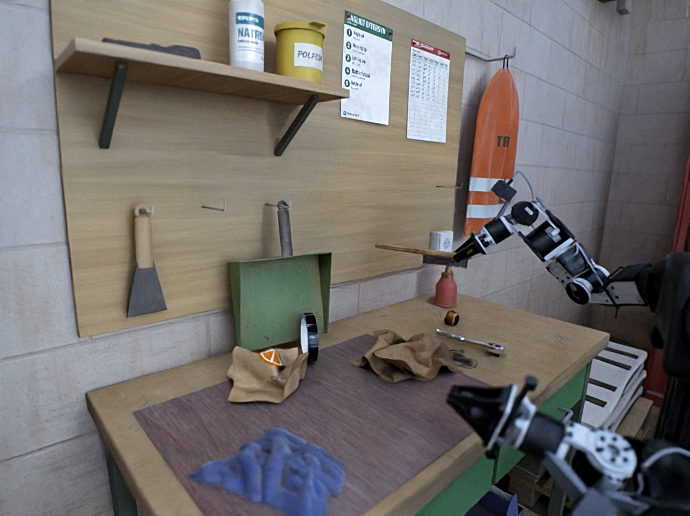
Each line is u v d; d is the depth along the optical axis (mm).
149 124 796
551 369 974
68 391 796
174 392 827
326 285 1053
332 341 1106
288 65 856
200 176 884
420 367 933
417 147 1356
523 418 516
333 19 1045
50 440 787
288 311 1019
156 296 830
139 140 789
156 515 527
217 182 913
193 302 922
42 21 669
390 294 1426
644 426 1946
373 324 1237
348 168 1167
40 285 736
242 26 772
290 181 1043
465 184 1628
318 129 1074
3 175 672
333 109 1095
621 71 2725
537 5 1791
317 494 553
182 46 733
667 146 2660
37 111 689
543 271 2331
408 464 638
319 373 922
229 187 934
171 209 854
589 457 471
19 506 765
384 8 1155
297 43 844
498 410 505
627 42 2726
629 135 2814
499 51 1638
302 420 745
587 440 480
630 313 2939
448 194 1521
